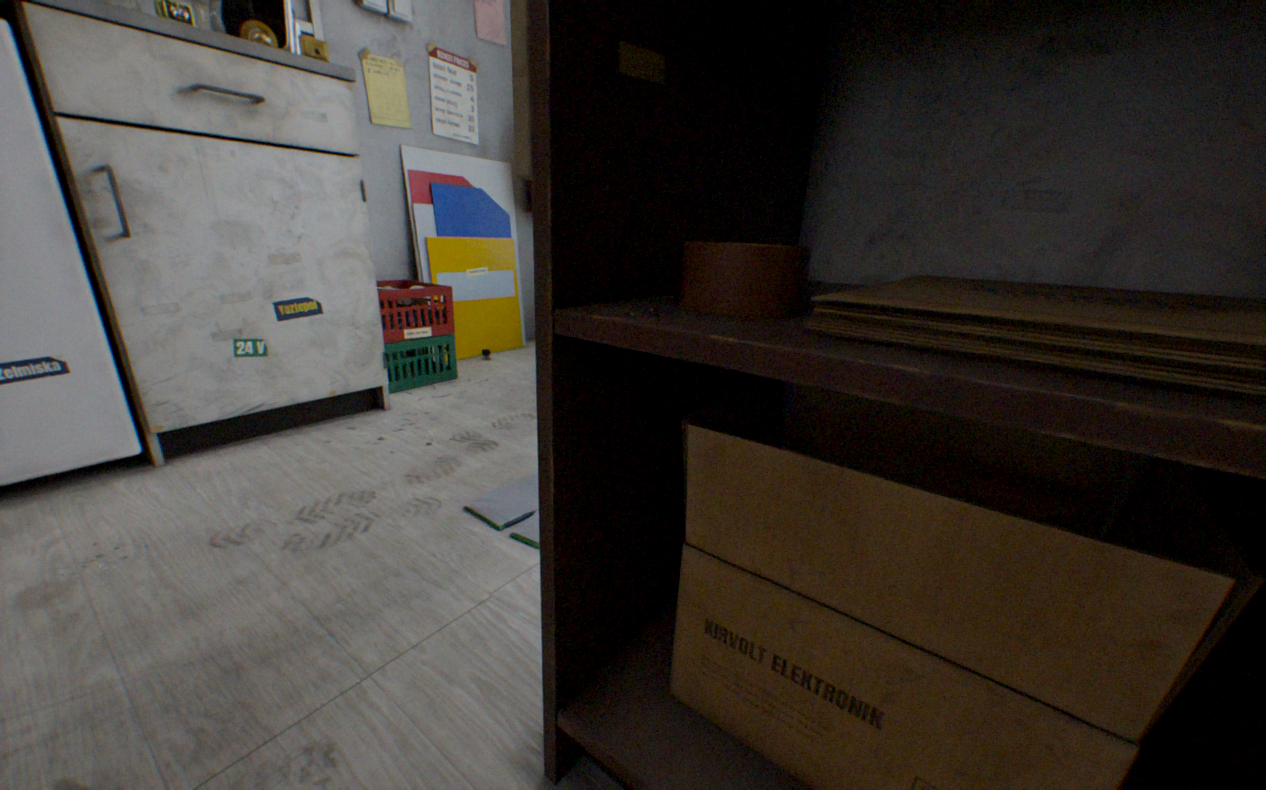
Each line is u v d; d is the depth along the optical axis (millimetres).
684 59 403
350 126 1260
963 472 503
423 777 517
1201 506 307
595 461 436
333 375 1369
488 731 567
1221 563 266
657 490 538
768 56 509
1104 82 487
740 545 403
